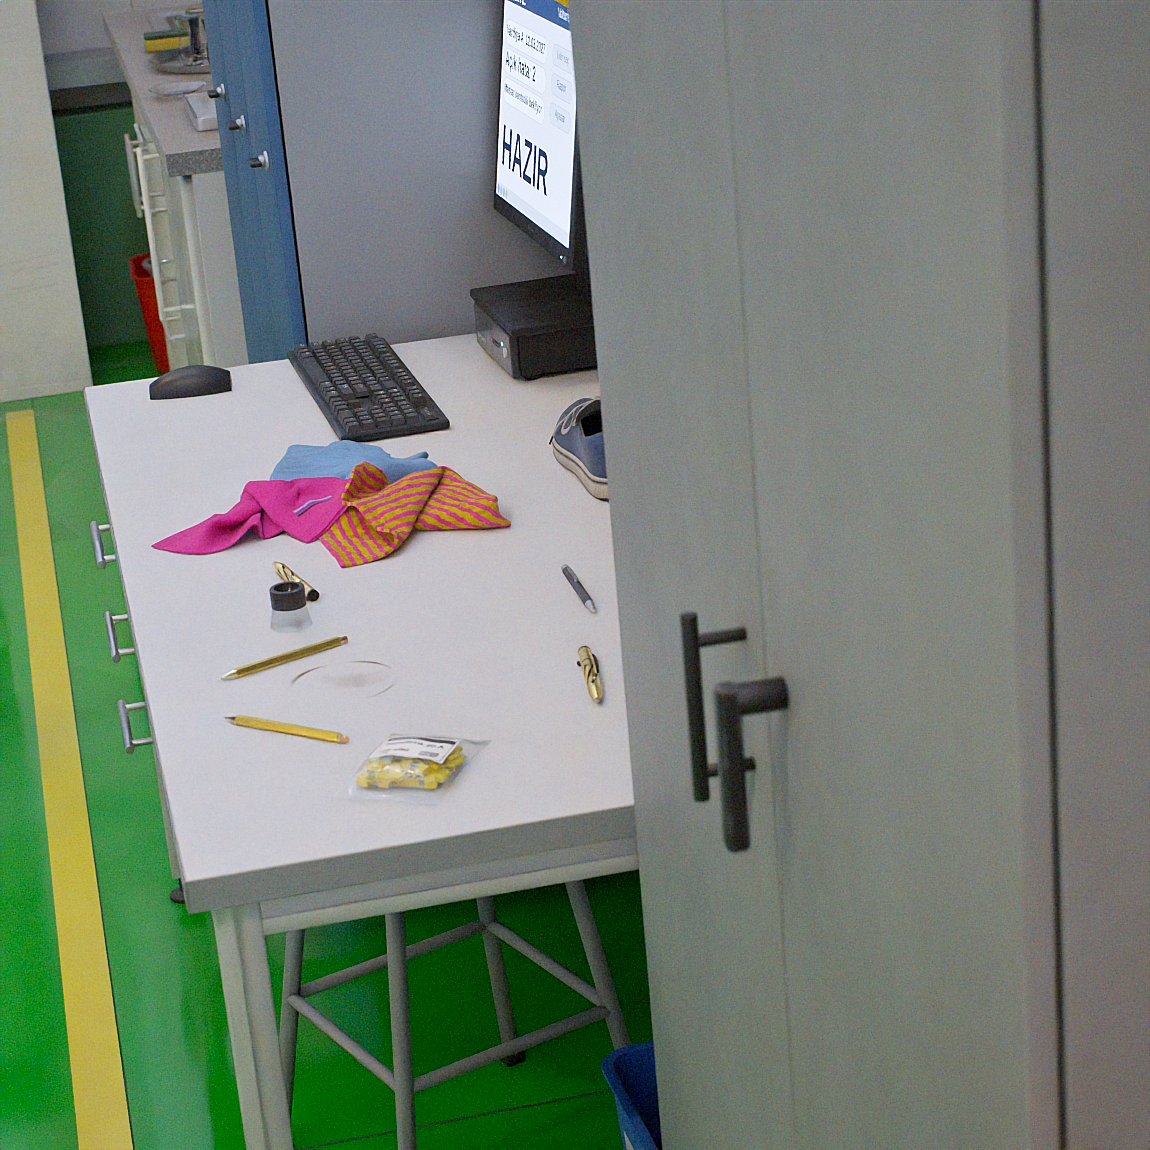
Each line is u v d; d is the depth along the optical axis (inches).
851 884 65.50
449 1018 142.30
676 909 86.87
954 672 55.17
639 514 83.11
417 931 151.72
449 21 147.89
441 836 91.99
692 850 83.05
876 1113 66.49
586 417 131.96
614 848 93.98
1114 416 50.19
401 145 149.53
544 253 153.29
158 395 144.83
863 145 55.72
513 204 146.76
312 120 148.02
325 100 147.82
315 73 147.23
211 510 126.67
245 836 93.22
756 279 65.53
